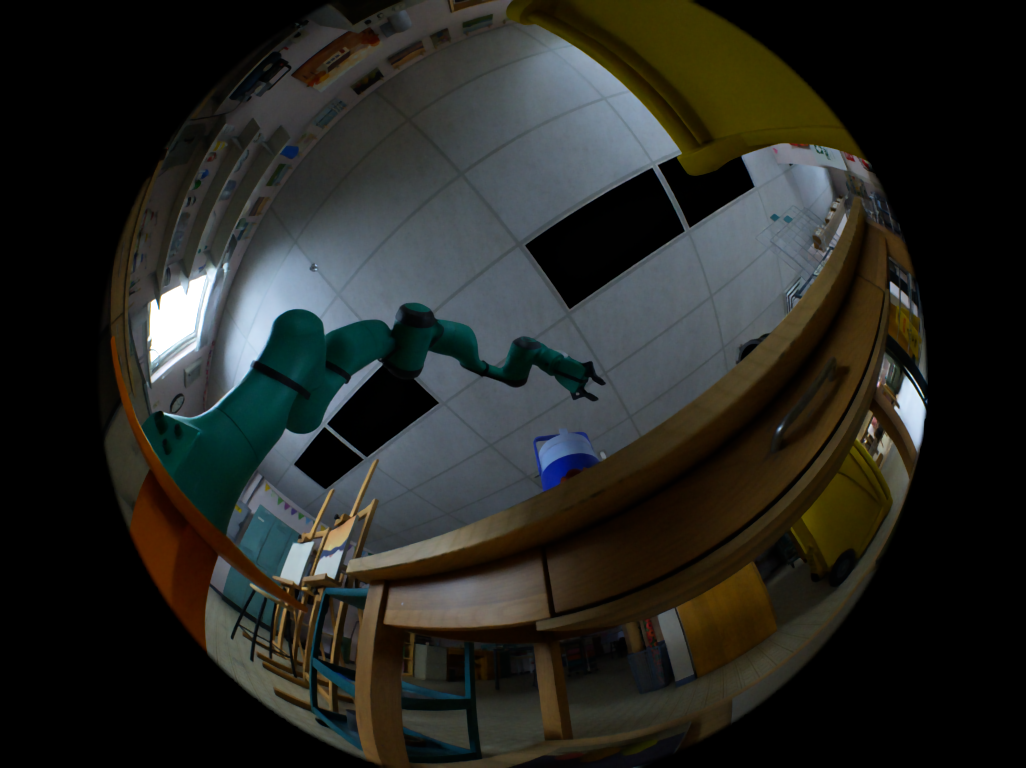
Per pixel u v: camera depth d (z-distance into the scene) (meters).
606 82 0.908
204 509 0.092
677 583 0.136
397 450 2.279
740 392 0.175
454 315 1.720
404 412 2.077
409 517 2.864
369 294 1.593
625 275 1.645
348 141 1.031
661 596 0.150
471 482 2.540
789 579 1.027
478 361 0.812
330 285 1.521
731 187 1.253
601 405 2.166
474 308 1.707
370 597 0.298
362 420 2.096
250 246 1.226
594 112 1.067
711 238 1.493
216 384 1.768
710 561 0.131
